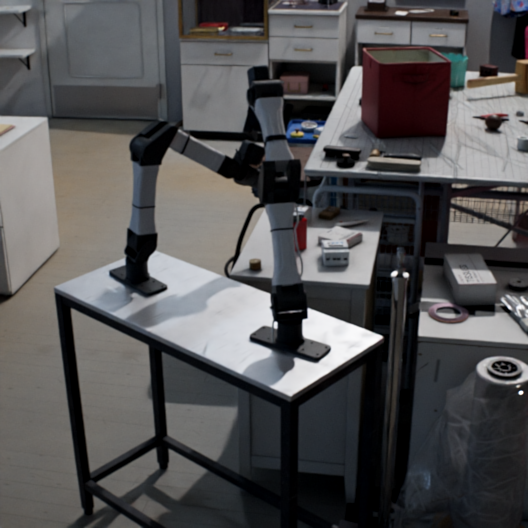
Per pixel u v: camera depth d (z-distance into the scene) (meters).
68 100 7.204
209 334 2.315
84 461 2.809
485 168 3.071
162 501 2.965
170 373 3.704
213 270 4.601
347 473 2.899
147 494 2.999
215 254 4.780
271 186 2.195
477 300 2.798
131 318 2.398
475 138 3.389
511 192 3.666
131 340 3.955
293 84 6.432
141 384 3.628
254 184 2.673
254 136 2.503
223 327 2.348
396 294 2.374
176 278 2.618
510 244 4.858
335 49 6.185
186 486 3.037
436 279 2.983
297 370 2.151
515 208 4.841
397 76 3.288
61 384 3.630
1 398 3.534
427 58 3.554
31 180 4.442
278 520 2.875
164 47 6.876
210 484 3.047
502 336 2.628
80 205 5.463
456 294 2.816
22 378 3.671
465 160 3.150
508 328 2.671
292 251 2.217
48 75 7.140
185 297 2.507
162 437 3.057
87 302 2.485
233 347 2.254
